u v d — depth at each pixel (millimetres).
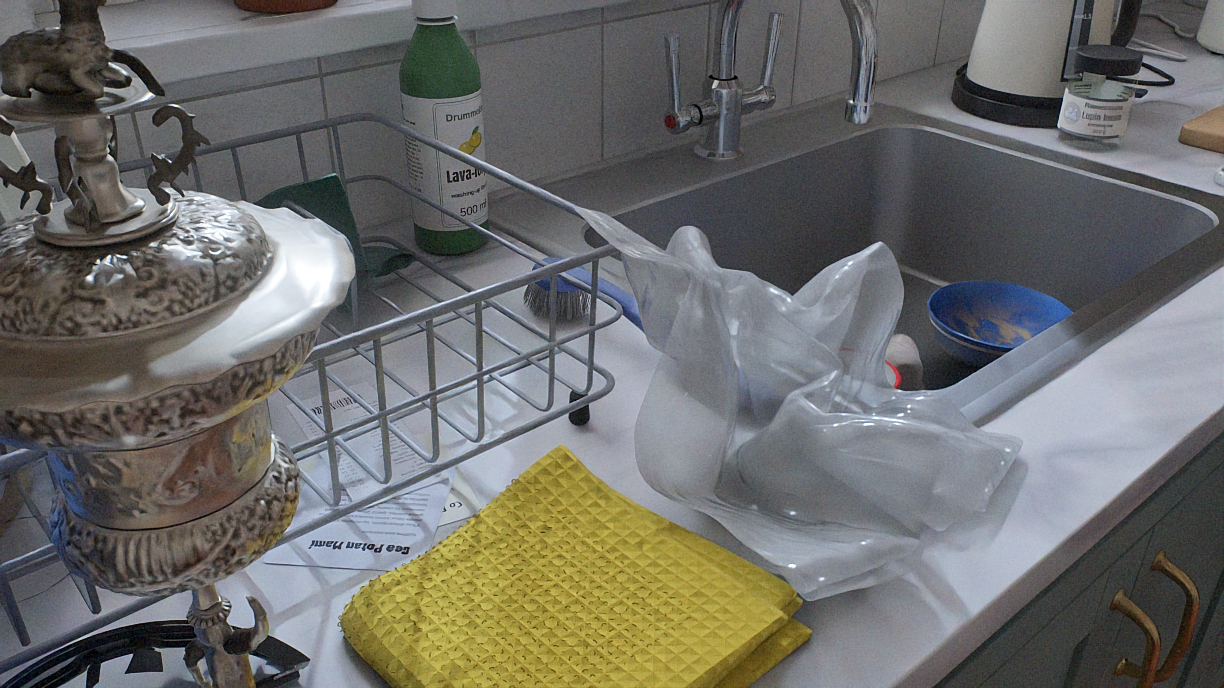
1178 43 1532
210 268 249
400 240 892
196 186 735
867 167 1183
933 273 1214
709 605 480
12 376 226
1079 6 1127
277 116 824
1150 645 830
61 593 515
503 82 956
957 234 1176
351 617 482
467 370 705
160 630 426
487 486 593
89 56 235
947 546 551
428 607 477
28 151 715
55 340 233
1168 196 992
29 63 237
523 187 669
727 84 1030
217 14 801
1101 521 587
